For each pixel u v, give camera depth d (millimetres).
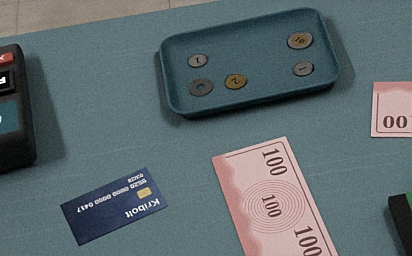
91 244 857
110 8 2562
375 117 910
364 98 931
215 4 1064
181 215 865
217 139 923
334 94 941
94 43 1049
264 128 923
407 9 1010
